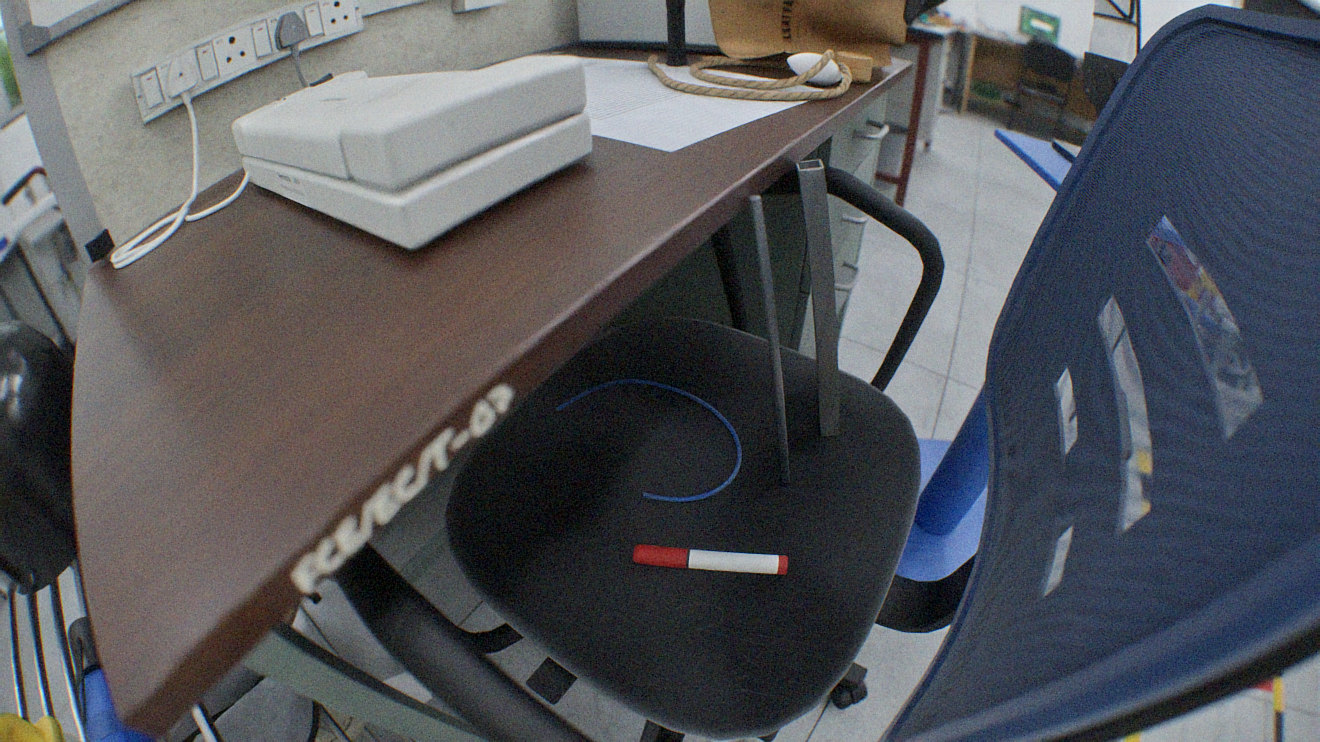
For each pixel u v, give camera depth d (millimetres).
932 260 524
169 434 152
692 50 711
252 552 117
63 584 628
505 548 451
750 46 629
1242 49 118
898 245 1713
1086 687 85
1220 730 318
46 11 160
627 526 463
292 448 150
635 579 422
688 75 564
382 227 244
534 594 416
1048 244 359
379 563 224
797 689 340
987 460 693
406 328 199
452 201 247
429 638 184
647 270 241
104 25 239
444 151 231
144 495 127
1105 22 317
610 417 570
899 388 1176
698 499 480
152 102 322
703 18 666
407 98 230
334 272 242
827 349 458
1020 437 347
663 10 691
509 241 251
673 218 261
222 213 355
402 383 174
